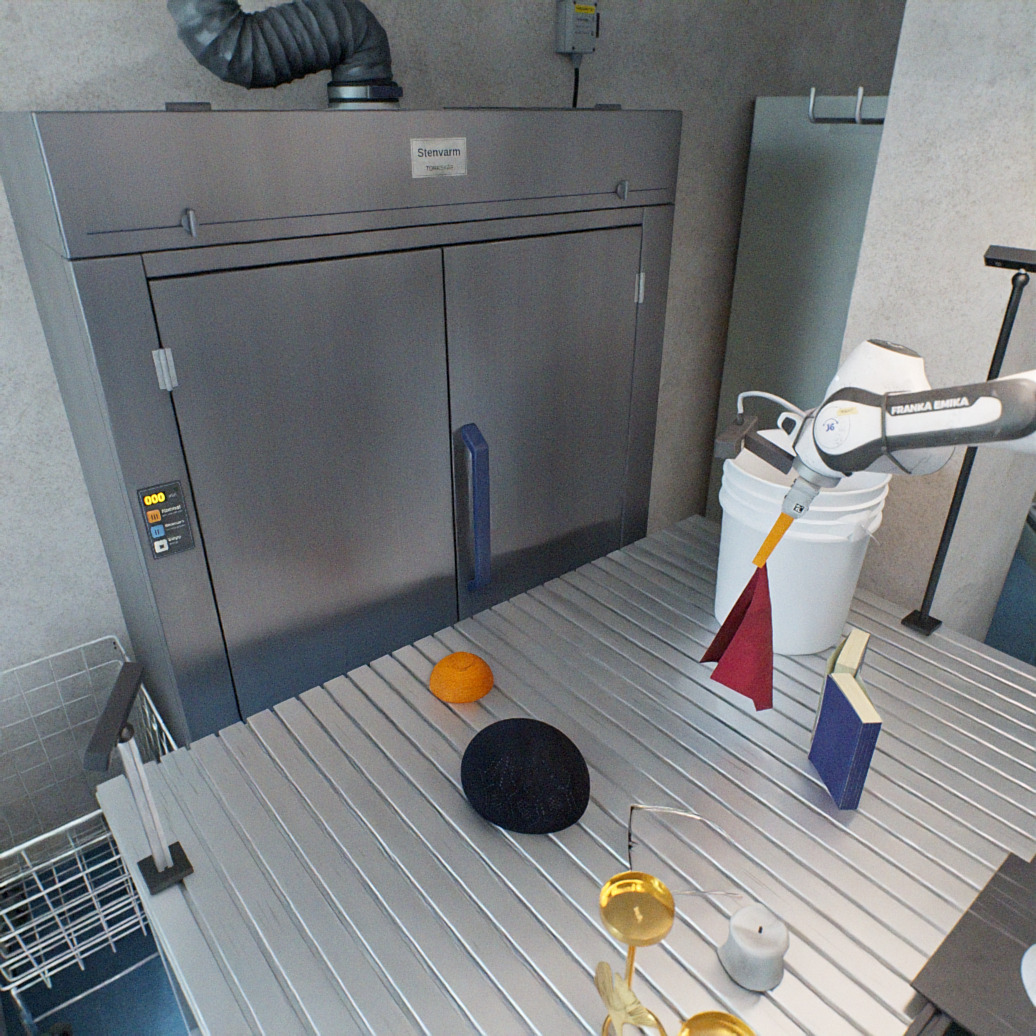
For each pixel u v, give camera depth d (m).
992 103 1.399
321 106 1.730
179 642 1.372
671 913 0.828
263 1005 0.934
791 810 1.199
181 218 1.123
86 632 1.851
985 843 1.143
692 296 2.701
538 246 1.523
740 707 1.407
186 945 1.001
